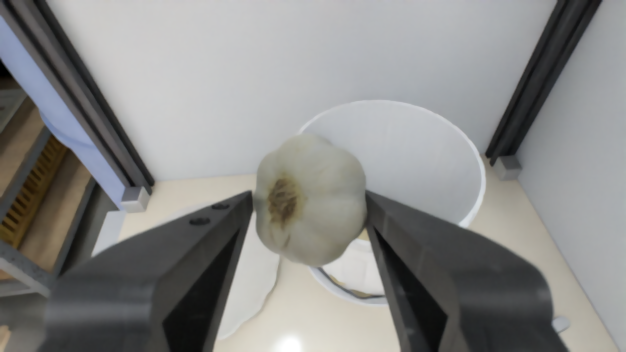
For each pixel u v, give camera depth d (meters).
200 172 0.566
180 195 0.553
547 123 0.482
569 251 0.462
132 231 0.512
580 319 0.422
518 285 0.072
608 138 0.389
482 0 0.399
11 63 0.492
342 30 0.410
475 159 0.369
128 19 0.379
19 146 1.073
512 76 0.482
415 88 0.482
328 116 0.421
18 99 1.216
